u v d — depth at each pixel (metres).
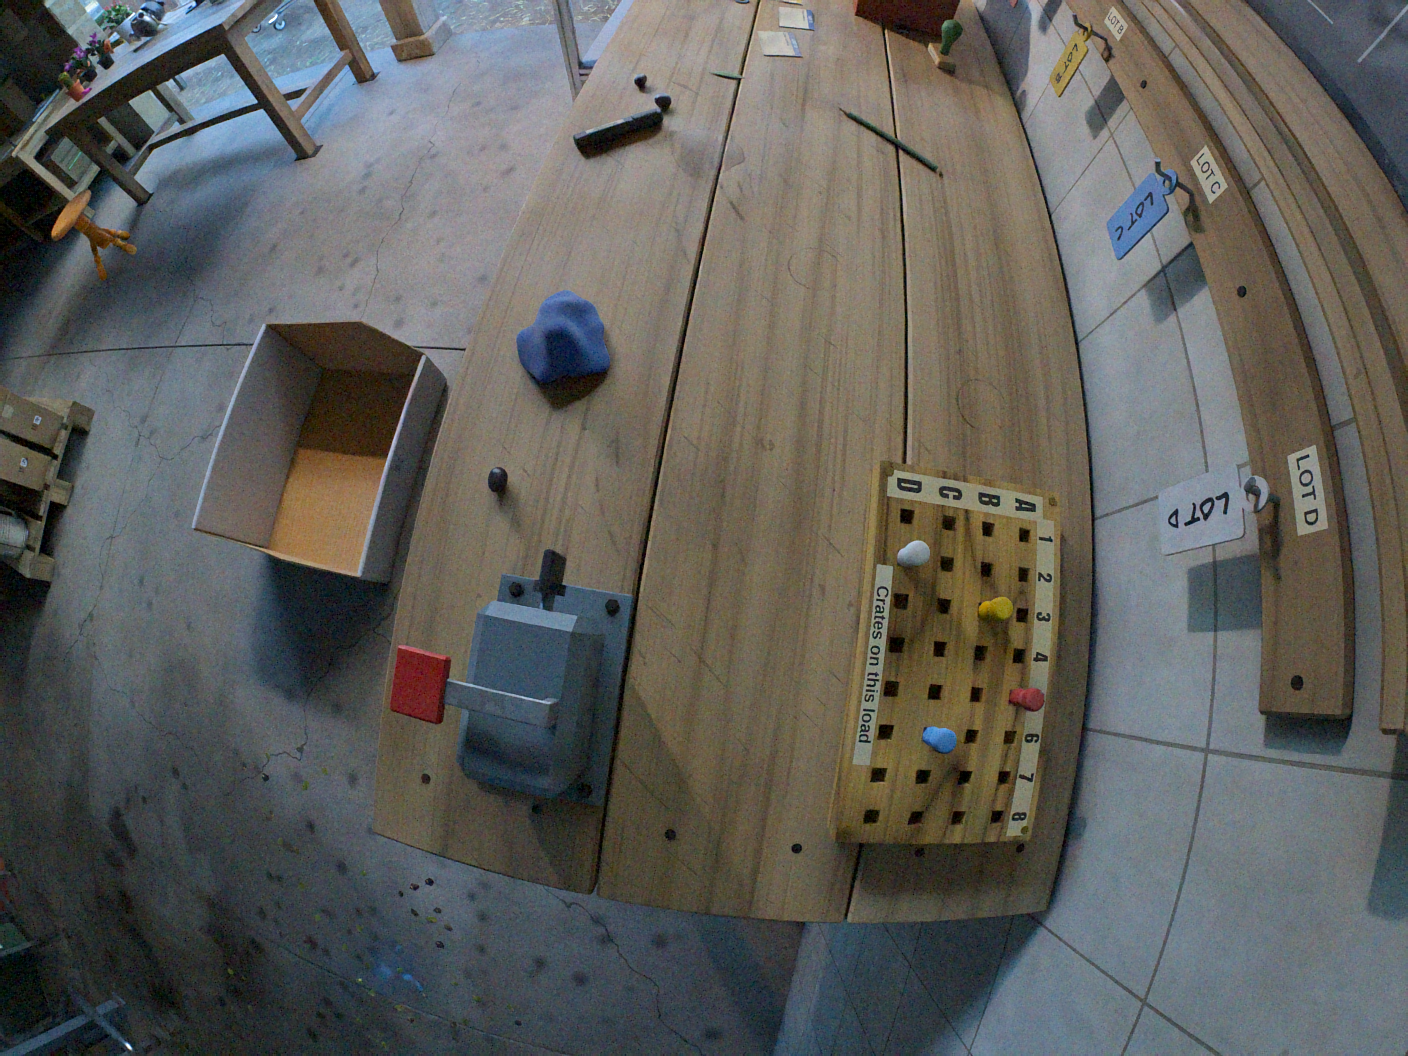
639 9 0.602
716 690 0.394
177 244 1.555
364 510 1.288
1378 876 0.096
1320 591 0.173
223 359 1.403
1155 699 0.314
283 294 1.460
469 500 0.423
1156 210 0.288
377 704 1.180
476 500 0.423
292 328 1.124
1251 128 0.150
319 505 1.288
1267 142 0.142
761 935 1.075
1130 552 0.377
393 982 0.992
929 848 0.366
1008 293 0.482
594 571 0.412
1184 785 0.260
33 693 1.075
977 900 0.354
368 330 1.136
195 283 1.492
